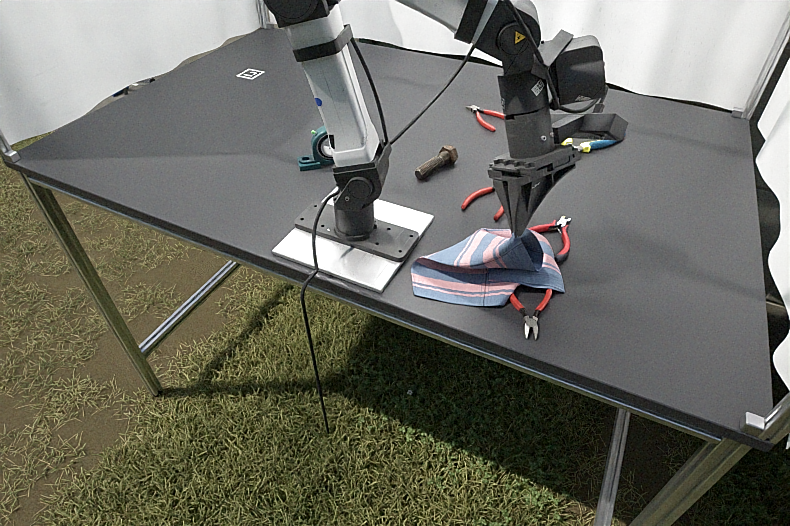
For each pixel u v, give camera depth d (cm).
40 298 194.6
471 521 133.9
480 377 164.8
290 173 95.6
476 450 144.9
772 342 174.6
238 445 147.3
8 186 253.3
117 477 140.5
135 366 150.7
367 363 169.5
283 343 178.7
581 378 62.4
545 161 60.5
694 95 118.8
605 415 157.2
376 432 150.9
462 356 169.6
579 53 55.4
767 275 160.0
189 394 160.6
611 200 89.2
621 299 71.4
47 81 104.9
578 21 119.7
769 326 171.2
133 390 164.0
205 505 132.9
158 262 210.1
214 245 82.6
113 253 214.4
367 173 68.9
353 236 77.8
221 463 145.9
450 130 108.0
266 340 179.7
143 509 135.6
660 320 68.4
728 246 79.9
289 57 139.5
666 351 64.5
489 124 107.7
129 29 120.8
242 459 144.1
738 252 78.8
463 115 113.2
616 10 115.8
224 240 81.1
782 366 61.1
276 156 100.2
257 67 134.4
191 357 173.4
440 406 156.0
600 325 67.8
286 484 138.2
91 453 147.5
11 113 102.4
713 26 108.0
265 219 85.2
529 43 51.4
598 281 74.1
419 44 142.0
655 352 64.4
